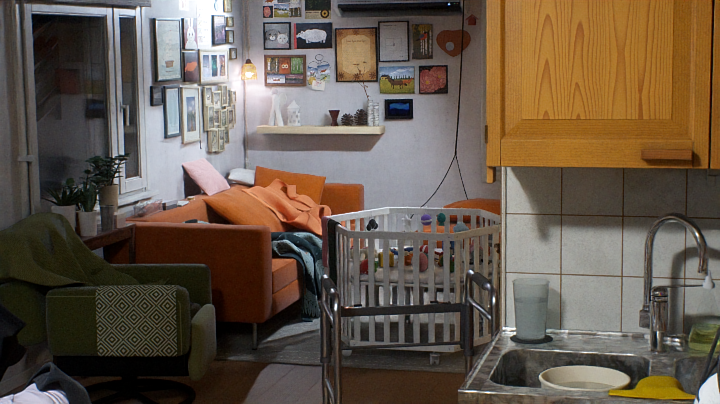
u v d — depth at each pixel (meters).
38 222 5.585
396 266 6.496
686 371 2.895
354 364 6.290
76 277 5.717
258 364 6.343
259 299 6.527
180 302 5.288
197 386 5.946
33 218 5.663
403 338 6.269
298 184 8.351
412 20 8.623
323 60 8.823
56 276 5.317
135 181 7.191
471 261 6.559
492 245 6.397
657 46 2.711
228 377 6.101
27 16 5.967
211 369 6.256
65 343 5.327
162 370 5.384
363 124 8.713
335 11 8.590
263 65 8.942
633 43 2.723
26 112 6.008
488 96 2.819
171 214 7.130
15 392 5.882
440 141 8.686
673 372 2.765
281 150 8.993
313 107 8.888
